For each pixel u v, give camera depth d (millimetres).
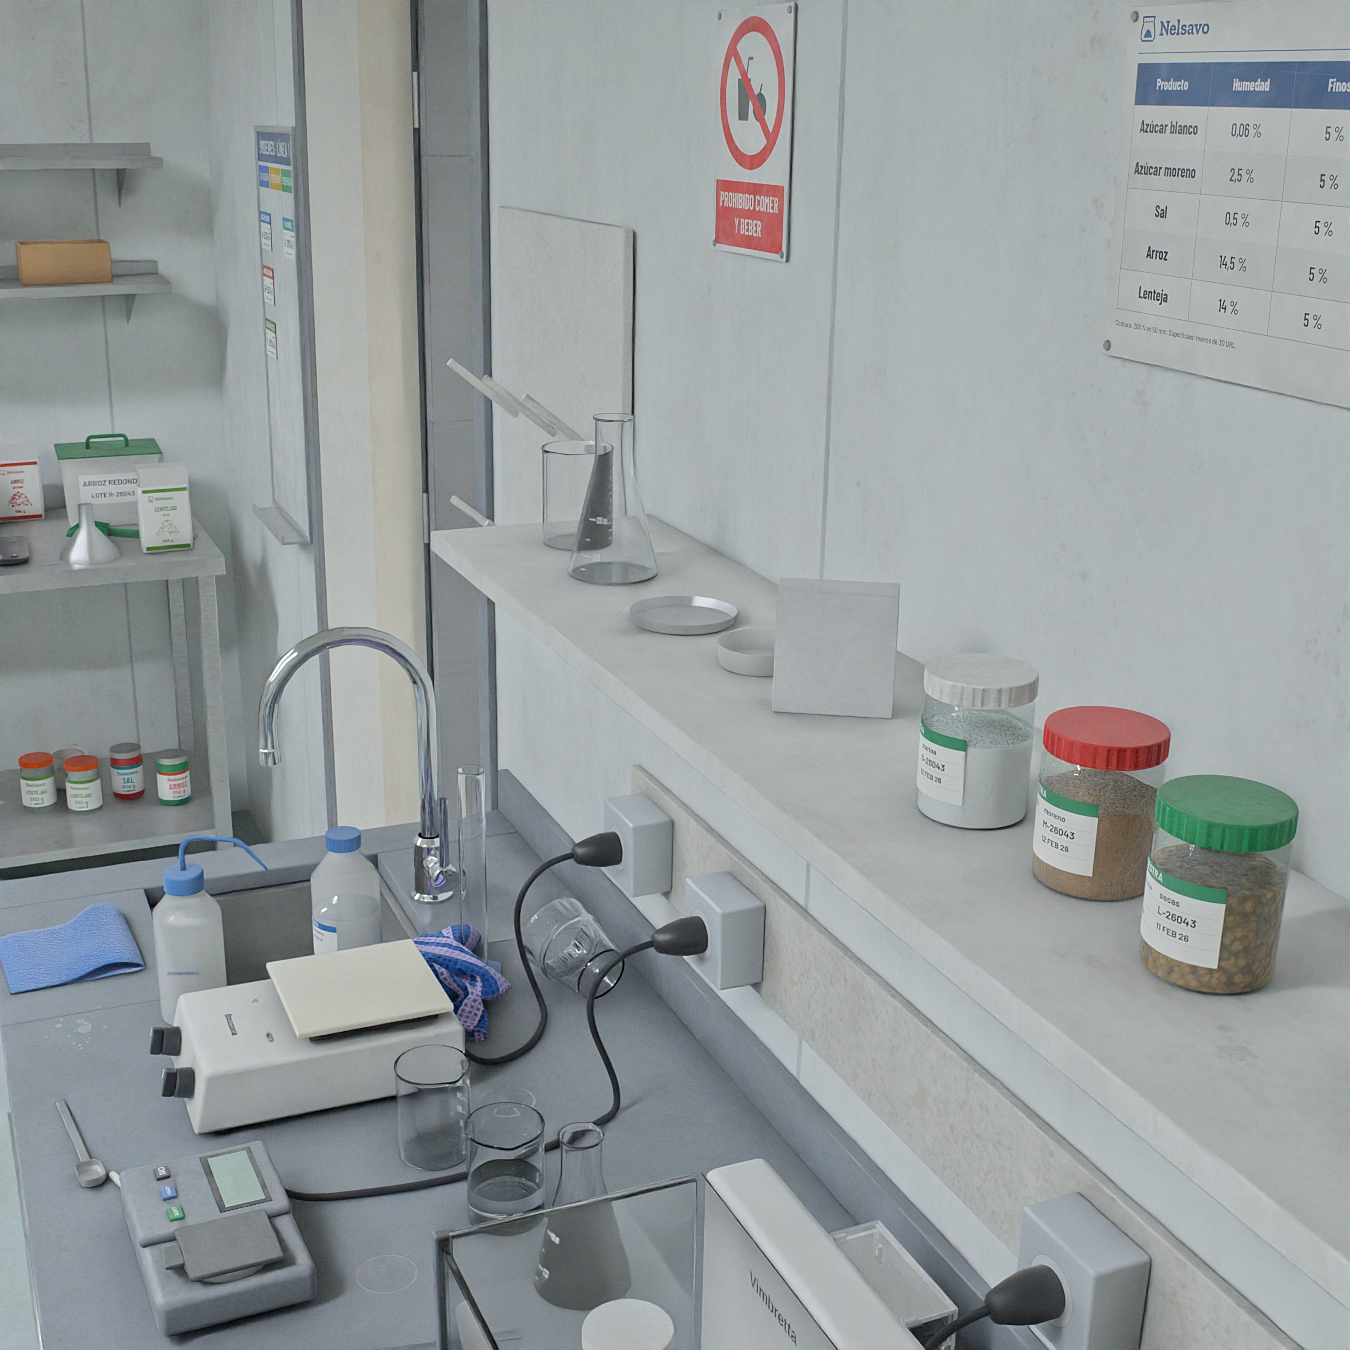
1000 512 1232
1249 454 991
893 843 1015
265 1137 1642
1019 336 1186
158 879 2183
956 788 1028
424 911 2112
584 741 2108
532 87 2022
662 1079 1756
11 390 4148
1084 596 1152
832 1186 1568
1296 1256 671
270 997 1753
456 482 3407
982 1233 1365
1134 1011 828
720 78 1554
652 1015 1880
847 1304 969
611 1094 1727
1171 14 999
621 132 1791
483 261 2234
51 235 4080
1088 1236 1157
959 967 885
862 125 1346
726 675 1310
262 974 2248
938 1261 1401
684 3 1616
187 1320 1357
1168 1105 749
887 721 1217
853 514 1430
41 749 4435
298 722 3868
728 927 1630
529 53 2019
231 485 4373
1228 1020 820
